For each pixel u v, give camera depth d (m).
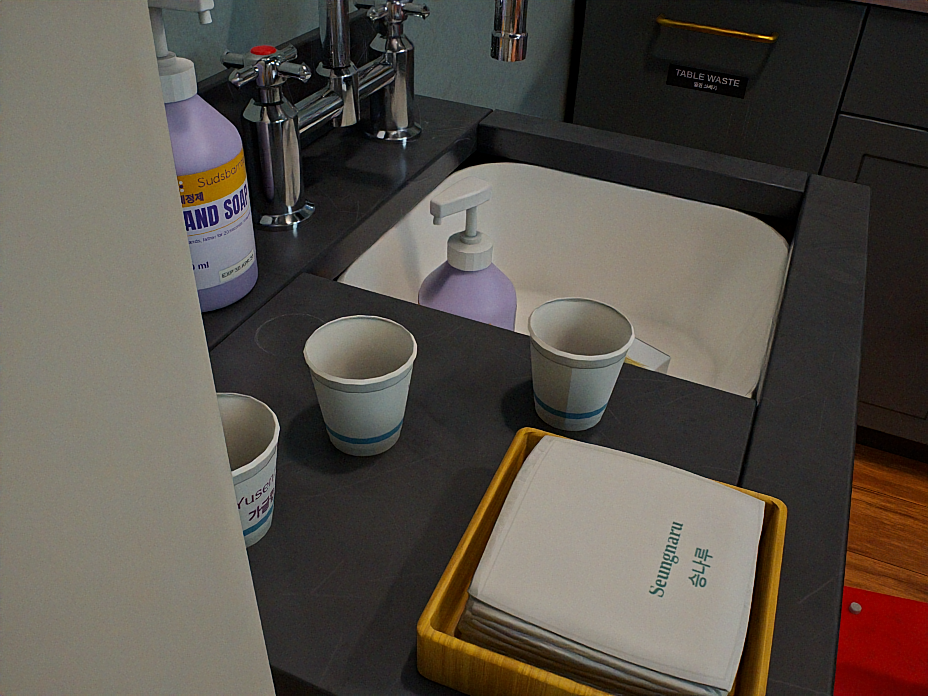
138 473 0.086
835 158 1.317
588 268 0.784
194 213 0.462
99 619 0.087
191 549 0.100
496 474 0.363
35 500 0.073
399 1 0.665
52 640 0.080
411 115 0.726
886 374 1.483
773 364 0.485
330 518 0.377
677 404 0.452
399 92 0.704
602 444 0.424
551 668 0.303
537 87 1.318
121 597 0.089
